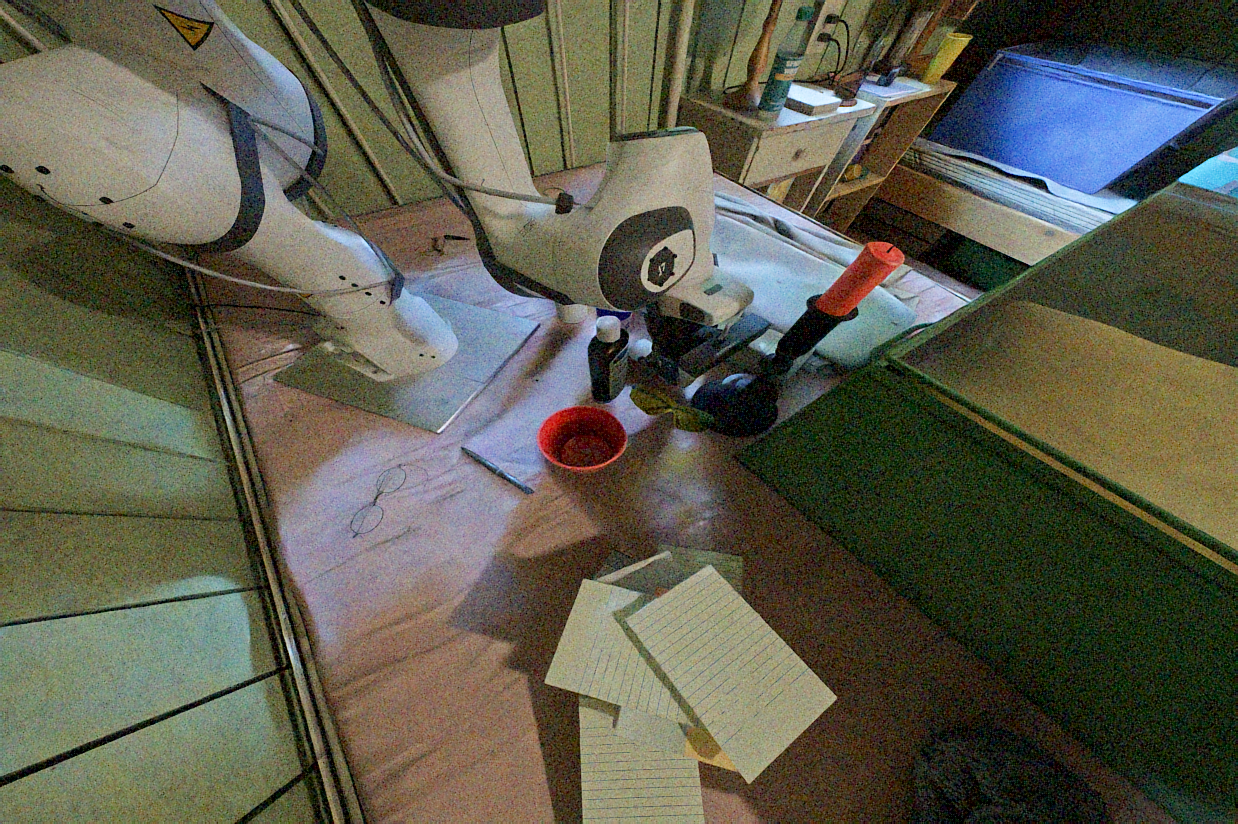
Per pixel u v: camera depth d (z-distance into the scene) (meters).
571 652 0.294
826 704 0.271
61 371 0.424
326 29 0.616
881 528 0.347
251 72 0.249
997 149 1.211
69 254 0.555
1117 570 0.204
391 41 0.176
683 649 0.291
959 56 1.319
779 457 0.400
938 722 0.342
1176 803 0.297
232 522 0.488
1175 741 0.256
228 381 0.565
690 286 0.337
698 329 0.407
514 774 0.317
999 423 0.194
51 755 0.245
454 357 0.561
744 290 0.337
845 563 0.418
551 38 0.765
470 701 0.344
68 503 0.346
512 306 0.645
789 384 0.560
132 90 0.209
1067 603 0.243
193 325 0.707
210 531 0.452
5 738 0.235
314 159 0.320
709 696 0.272
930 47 1.261
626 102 0.950
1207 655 0.198
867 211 1.605
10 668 0.254
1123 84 0.965
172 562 0.391
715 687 0.276
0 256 0.455
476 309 0.621
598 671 0.286
